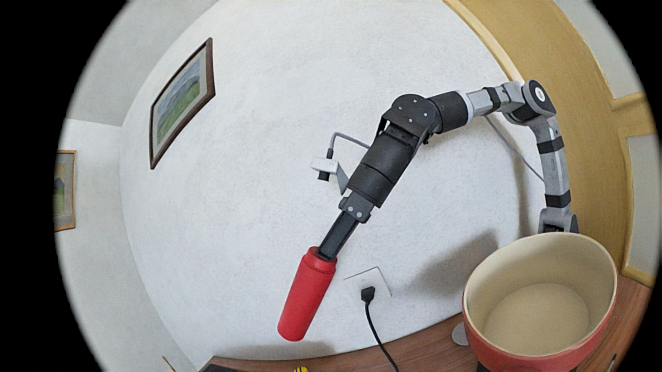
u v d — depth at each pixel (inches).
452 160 13.67
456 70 12.91
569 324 3.37
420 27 12.69
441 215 14.06
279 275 15.43
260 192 14.96
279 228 15.06
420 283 14.58
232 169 15.03
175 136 15.16
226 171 15.09
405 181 14.07
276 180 14.77
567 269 5.55
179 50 14.64
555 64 6.22
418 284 14.60
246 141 14.73
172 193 16.01
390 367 11.61
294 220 14.91
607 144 4.28
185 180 15.65
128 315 10.87
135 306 14.12
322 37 13.48
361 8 12.86
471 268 14.18
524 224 13.48
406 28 12.83
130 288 14.87
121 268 14.21
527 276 8.07
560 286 5.72
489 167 13.44
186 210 15.91
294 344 16.08
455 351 10.28
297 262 15.18
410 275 14.59
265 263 15.44
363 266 14.79
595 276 3.15
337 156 14.28
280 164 14.65
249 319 16.28
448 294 14.49
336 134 9.59
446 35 12.55
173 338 19.79
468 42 12.40
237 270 15.80
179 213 16.08
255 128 14.58
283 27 13.56
